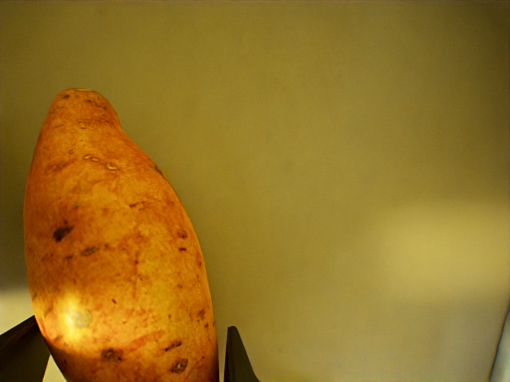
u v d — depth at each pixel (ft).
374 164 0.461
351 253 0.477
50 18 0.397
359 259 0.479
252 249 0.463
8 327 0.447
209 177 0.443
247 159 0.444
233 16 0.416
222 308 0.471
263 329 0.482
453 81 0.454
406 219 0.477
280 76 0.432
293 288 0.477
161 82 0.420
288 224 0.462
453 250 0.491
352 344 0.498
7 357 0.322
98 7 0.400
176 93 0.423
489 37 0.449
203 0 0.410
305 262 0.473
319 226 0.467
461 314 0.508
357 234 0.474
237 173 0.445
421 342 0.509
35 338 0.365
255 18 0.419
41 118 0.413
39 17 0.396
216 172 0.443
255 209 0.455
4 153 0.415
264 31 0.422
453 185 0.476
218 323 0.474
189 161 0.437
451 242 0.489
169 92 0.422
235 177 0.446
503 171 0.480
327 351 0.496
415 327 0.504
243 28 0.419
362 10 0.429
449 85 0.454
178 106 0.426
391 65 0.443
